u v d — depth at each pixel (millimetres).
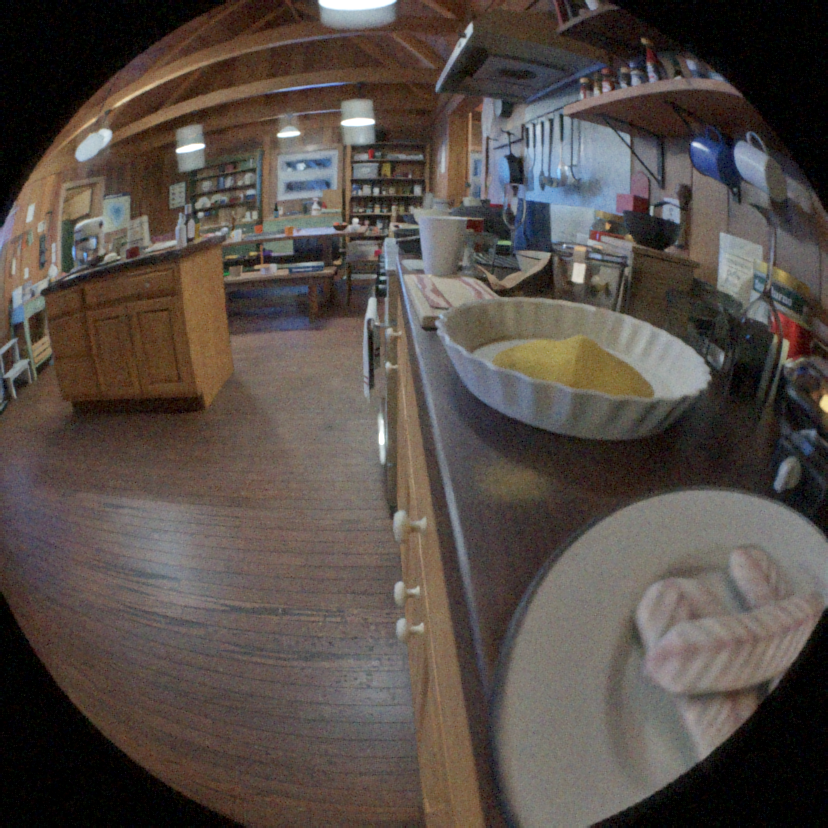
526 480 243
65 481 1464
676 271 503
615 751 82
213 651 924
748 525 169
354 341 3146
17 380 2448
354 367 2707
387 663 972
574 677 113
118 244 1968
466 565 186
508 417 310
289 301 4286
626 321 427
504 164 1839
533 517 215
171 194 5390
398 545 1386
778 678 62
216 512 1461
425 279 659
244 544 1333
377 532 1438
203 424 2029
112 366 1890
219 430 1985
